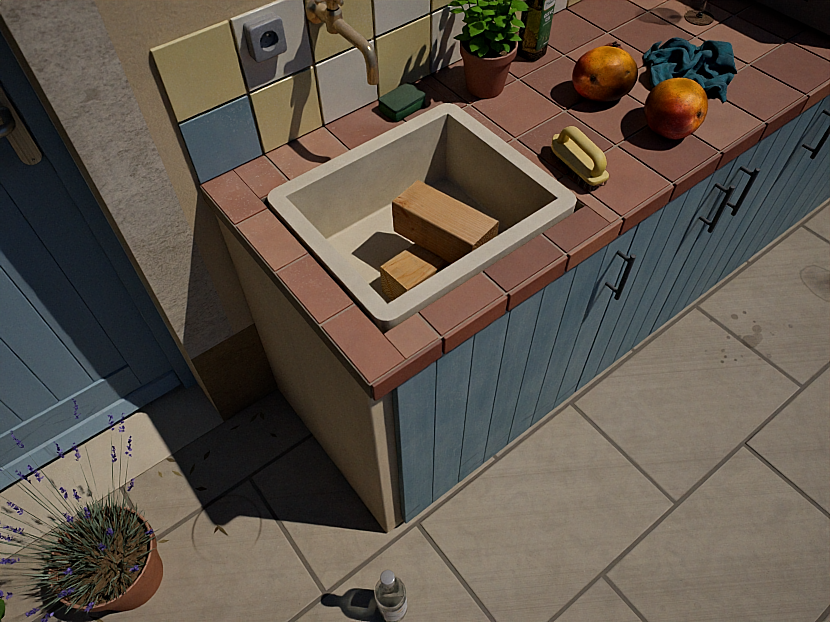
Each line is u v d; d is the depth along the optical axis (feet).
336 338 3.783
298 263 4.120
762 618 5.559
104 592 4.938
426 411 4.452
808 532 5.973
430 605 5.641
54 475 6.372
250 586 5.749
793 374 6.924
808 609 5.599
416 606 5.638
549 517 6.065
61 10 3.351
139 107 3.939
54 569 5.246
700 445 6.468
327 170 4.561
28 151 4.380
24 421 5.985
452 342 3.860
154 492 6.256
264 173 4.609
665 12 5.735
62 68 3.530
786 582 5.725
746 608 5.605
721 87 4.977
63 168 4.508
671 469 6.325
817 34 5.497
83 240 5.104
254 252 4.225
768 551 5.877
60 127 3.936
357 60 4.694
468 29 4.688
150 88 3.905
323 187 4.593
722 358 7.052
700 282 6.930
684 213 5.146
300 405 6.215
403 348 3.736
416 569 5.815
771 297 7.521
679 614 5.580
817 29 5.407
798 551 5.876
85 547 5.374
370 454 4.720
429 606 5.636
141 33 3.669
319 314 3.885
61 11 3.354
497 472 6.325
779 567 5.797
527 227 4.220
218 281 5.314
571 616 5.576
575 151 4.523
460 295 3.955
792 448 6.439
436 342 3.760
